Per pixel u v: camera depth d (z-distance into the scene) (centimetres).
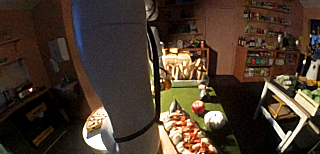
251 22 248.4
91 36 9.2
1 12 65.6
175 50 117.4
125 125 12.8
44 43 142.5
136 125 13.7
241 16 249.7
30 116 110.5
